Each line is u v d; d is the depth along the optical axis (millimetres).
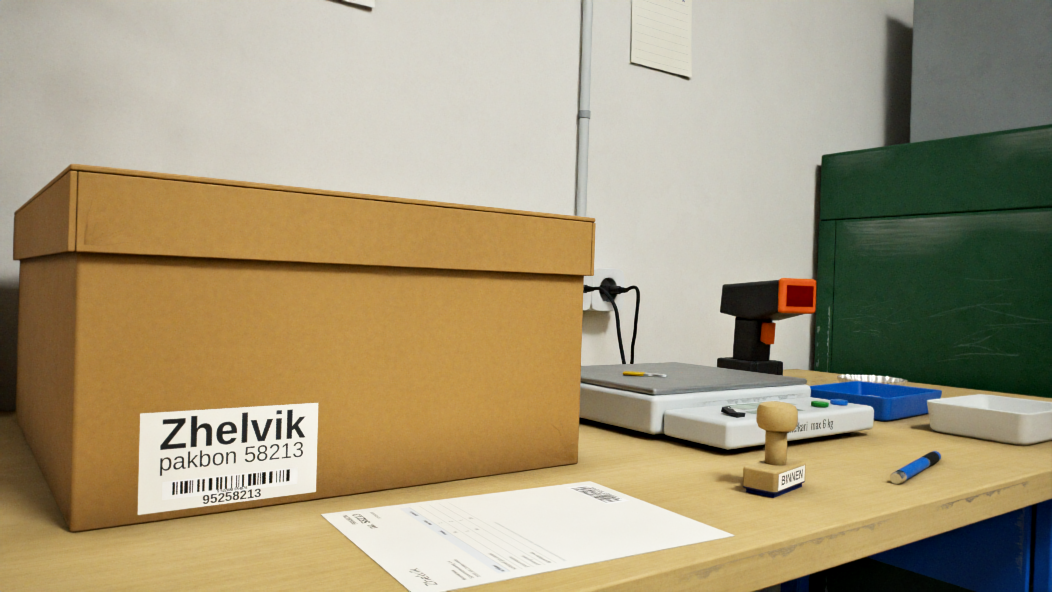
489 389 611
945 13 1647
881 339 1539
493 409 614
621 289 1258
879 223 1547
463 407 597
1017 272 1341
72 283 456
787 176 1626
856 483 626
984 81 1581
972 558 831
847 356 1597
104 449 453
